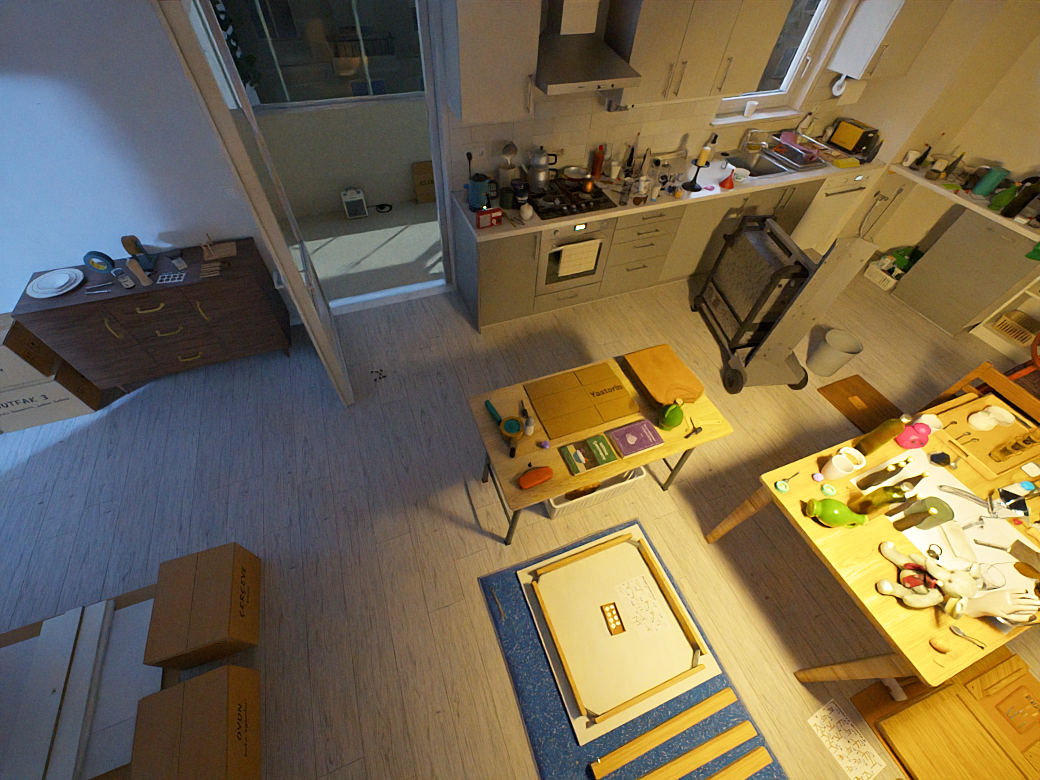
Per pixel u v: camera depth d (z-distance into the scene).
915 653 1.403
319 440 2.708
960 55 2.962
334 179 4.250
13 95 1.929
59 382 2.556
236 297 2.599
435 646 2.011
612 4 2.474
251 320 2.754
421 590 2.165
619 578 2.204
